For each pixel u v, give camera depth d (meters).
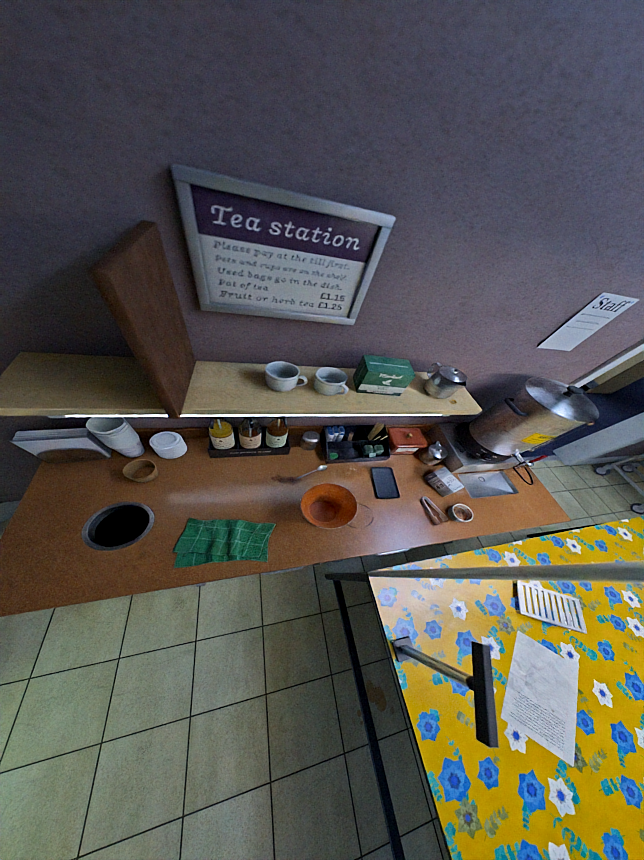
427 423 1.281
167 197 0.400
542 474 2.537
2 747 0.974
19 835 0.874
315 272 0.529
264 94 0.327
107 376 0.598
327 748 1.135
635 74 0.360
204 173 0.371
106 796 0.953
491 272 0.597
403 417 1.184
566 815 0.664
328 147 0.378
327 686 1.261
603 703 0.832
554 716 0.786
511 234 0.528
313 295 0.573
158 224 0.427
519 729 0.750
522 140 0.403
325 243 0.484
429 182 0.432
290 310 0.598
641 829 0.675
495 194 0.461
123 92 0.311
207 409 0.597
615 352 0.971
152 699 1.123
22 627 1.180
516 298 0.675
